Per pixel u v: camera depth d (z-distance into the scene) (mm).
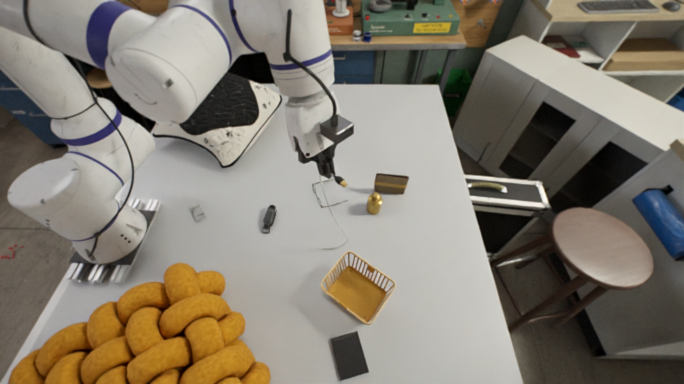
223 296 854
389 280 869
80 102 716
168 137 1183
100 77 2000
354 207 1025
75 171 731
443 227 969
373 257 913
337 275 855
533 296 1669
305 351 764
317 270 893
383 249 928
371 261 906
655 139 1327
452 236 949
